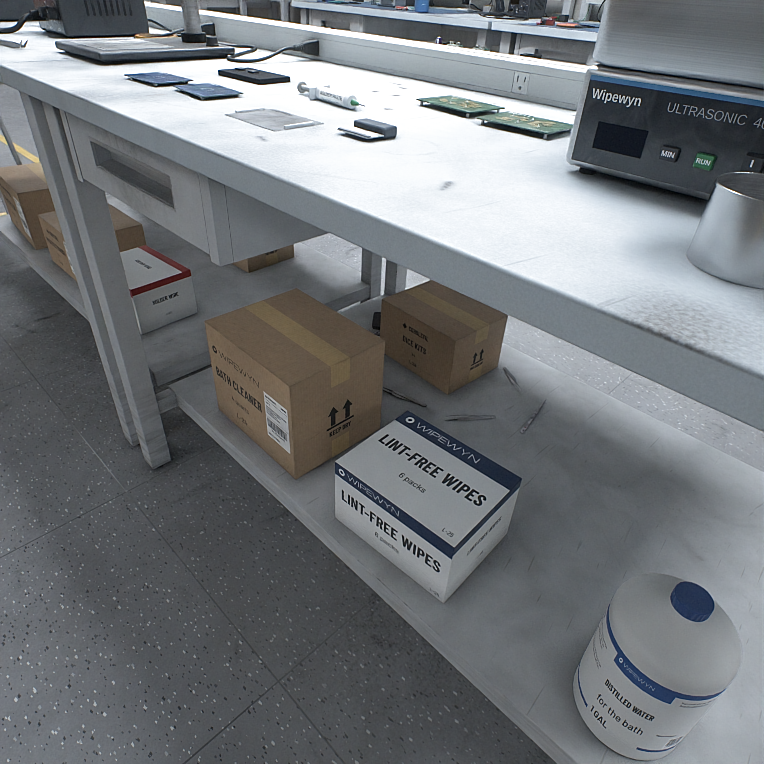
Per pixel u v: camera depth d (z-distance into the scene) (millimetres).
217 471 1412
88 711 949
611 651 696
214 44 1045
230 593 1139
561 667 846
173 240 2079
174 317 1602
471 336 1330
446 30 3412
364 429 1226
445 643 874
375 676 1018
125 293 1135
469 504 905
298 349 1089
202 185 652
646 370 302
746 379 268
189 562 1193
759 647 887
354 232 430
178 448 1472
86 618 1082
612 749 754
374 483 933
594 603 937
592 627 901
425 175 497
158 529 1259
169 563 1189
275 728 941
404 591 939
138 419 1302
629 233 403
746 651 881
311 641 1065
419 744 931
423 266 392
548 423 1315
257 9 4539
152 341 1520
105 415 1565
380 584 957
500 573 976
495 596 939
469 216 416
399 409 1331
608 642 702
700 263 355
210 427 1264
